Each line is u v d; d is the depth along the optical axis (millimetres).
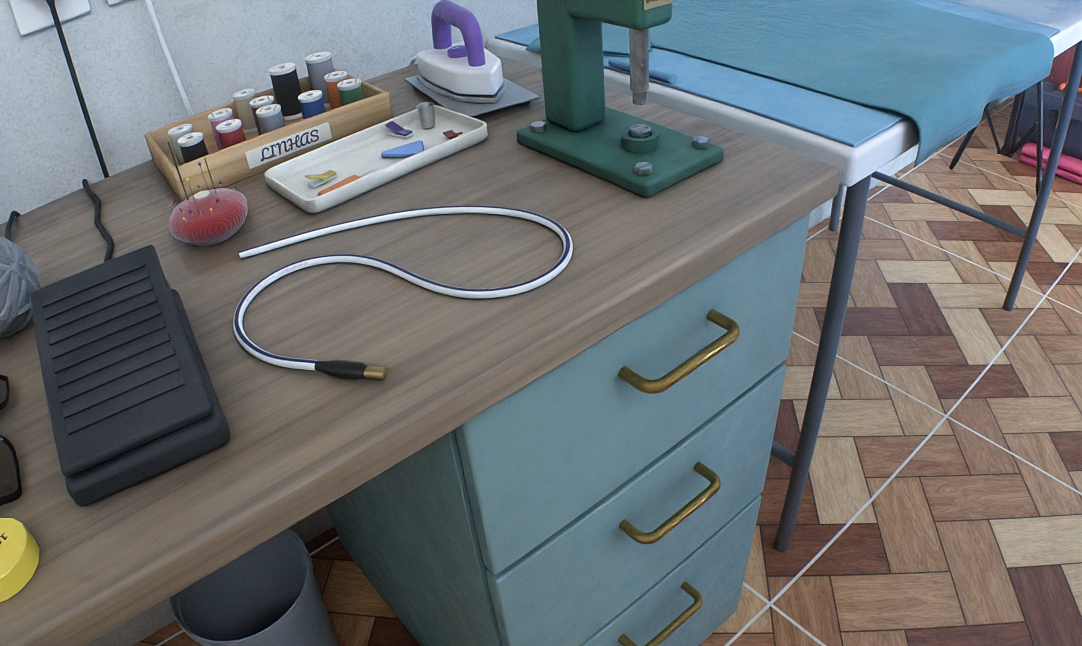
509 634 617
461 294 493
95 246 616
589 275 505
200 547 351
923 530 1156
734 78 813
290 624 895
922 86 747
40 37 675
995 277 1700
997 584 1052
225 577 1024
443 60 785
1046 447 1258
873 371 1479
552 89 660
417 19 961
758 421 750
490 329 467
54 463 398
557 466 545
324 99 808
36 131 716
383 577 1001
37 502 374
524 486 529
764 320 657
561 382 502
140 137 798
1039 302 1605
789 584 1111
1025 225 1882
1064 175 2074
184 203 586
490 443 482
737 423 718
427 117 725
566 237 535
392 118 734
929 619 1025
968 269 1736
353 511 938
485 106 751
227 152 667
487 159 670
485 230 566
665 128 661
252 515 365
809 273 1777
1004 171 2144
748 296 618
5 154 703
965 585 1061
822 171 603
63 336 406
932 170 2171
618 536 661
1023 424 1312
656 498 676
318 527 1263
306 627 932
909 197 2043
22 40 664
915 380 1444
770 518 1218
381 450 404
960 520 1161
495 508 518
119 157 792
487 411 466
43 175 741
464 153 686
